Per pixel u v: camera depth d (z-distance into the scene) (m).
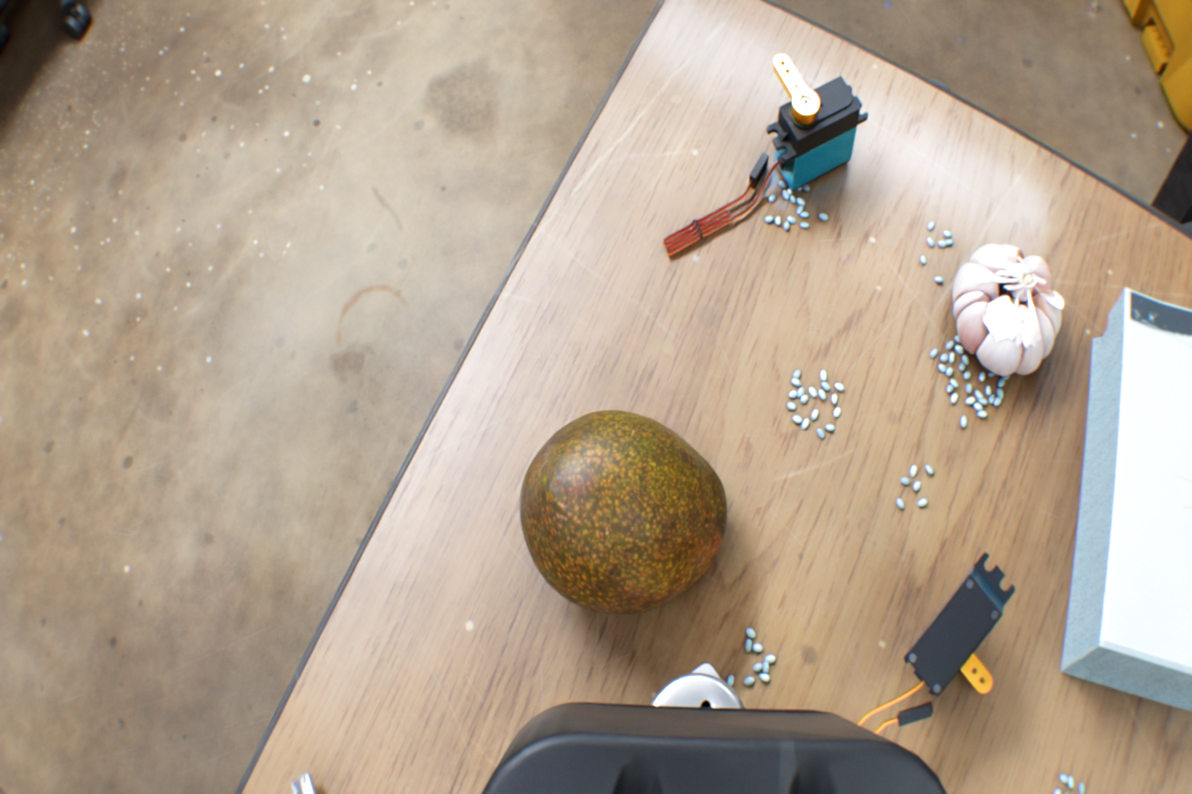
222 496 1.295
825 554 0.437
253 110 1.532
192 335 1.392
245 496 1.292
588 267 0.500
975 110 0.513
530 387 0.480
